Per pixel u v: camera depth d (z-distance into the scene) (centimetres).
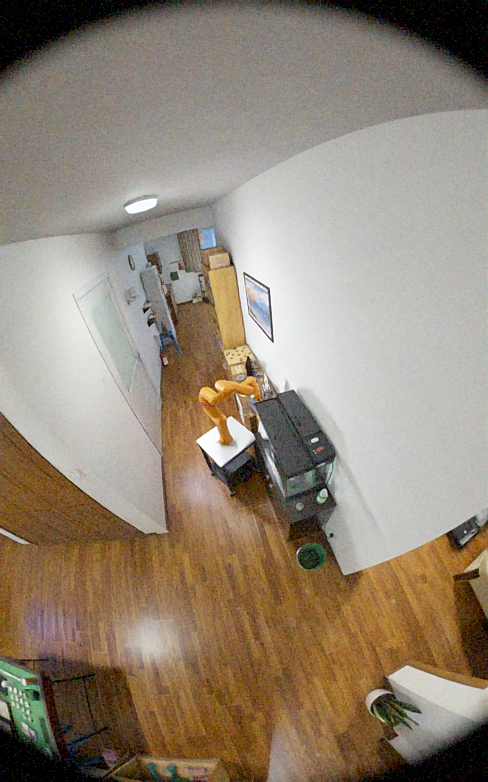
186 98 19.2
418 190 30.6
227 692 86.6
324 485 149.6
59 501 132.7
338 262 75.2
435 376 49.5
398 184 34.5
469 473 41.0
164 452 283.1
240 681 94.5
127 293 287.2
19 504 125.0
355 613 125.0
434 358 48.3
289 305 134.8
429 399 53.5
